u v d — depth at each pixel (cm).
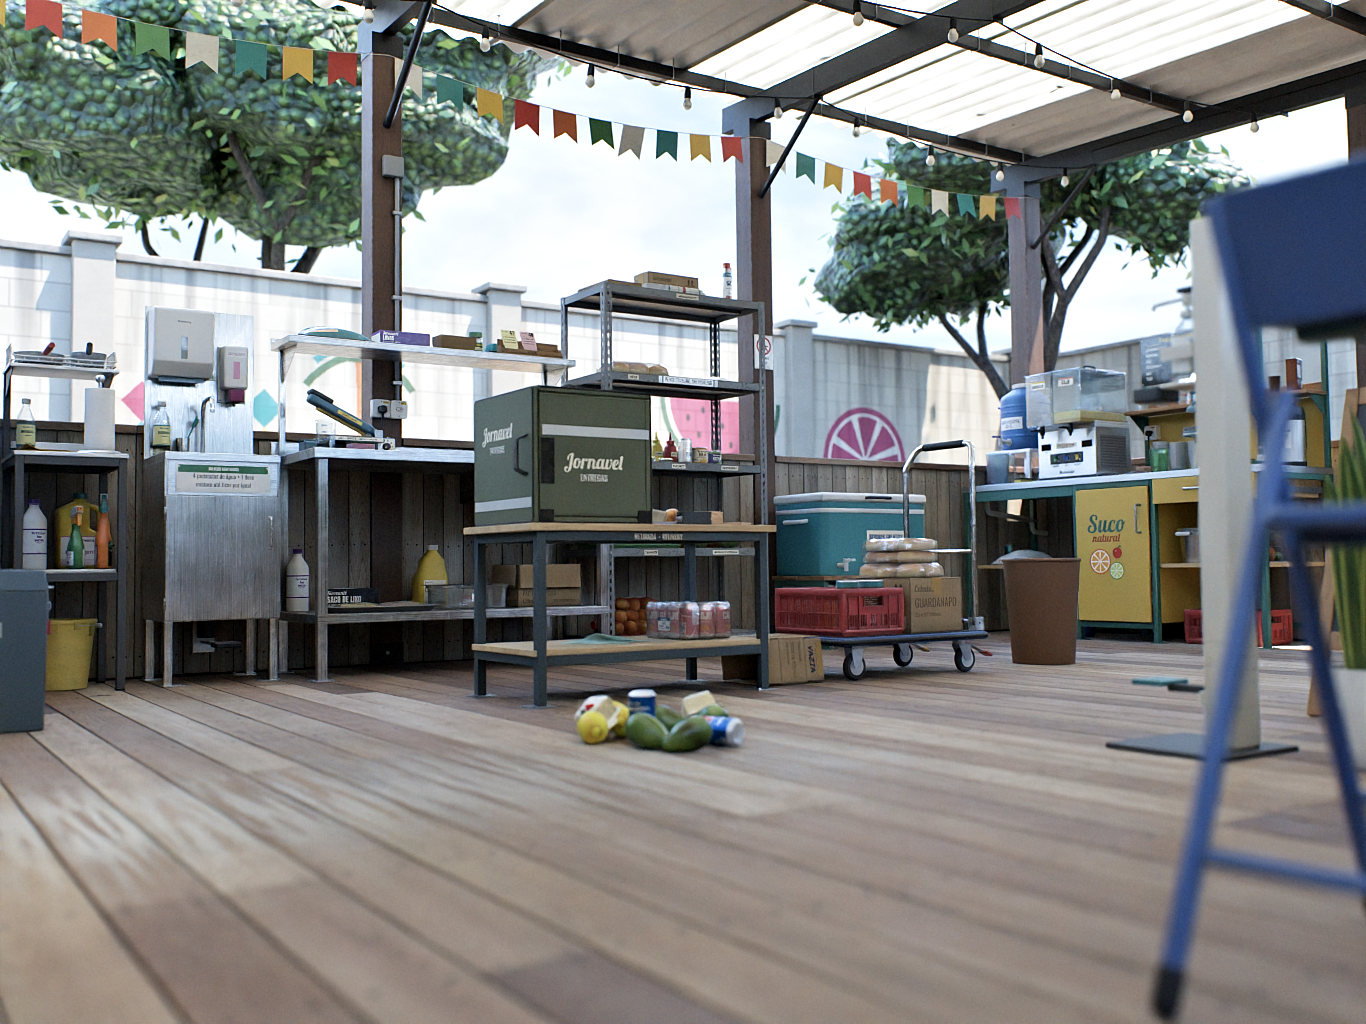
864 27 613.7
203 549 470.6
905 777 247.7
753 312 627.3
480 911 154.6
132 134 1056.6
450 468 536.9
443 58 1150.5
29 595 337.5
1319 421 629.3
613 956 136.4
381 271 561.8
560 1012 119.2
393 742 307.3
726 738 289.6
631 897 160.5
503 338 566.3
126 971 133.0
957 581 483.8
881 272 1227.4
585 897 160.4
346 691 437.3
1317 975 127.1
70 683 454.6
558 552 604.9
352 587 548.8
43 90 1041.3
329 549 544.0
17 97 1043.1
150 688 457.6
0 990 127.5
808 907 154.7
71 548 448.7
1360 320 158.9
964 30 557.3
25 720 336.0
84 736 325.1
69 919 153.3
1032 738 300.3
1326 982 124.9
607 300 609.6
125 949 140.9
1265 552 127.5
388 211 565.0
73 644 454.5
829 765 263.7
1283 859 176.9
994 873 170.4
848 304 1256.8
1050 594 511.8
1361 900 154.7
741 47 641.3
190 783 250.8
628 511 399.5
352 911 155.3
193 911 156.1
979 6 548.0
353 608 489.2
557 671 510.4
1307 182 123.6
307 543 538.9
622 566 624.0
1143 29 606.0
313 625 538.6
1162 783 237.4
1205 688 273.6
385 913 154.5
